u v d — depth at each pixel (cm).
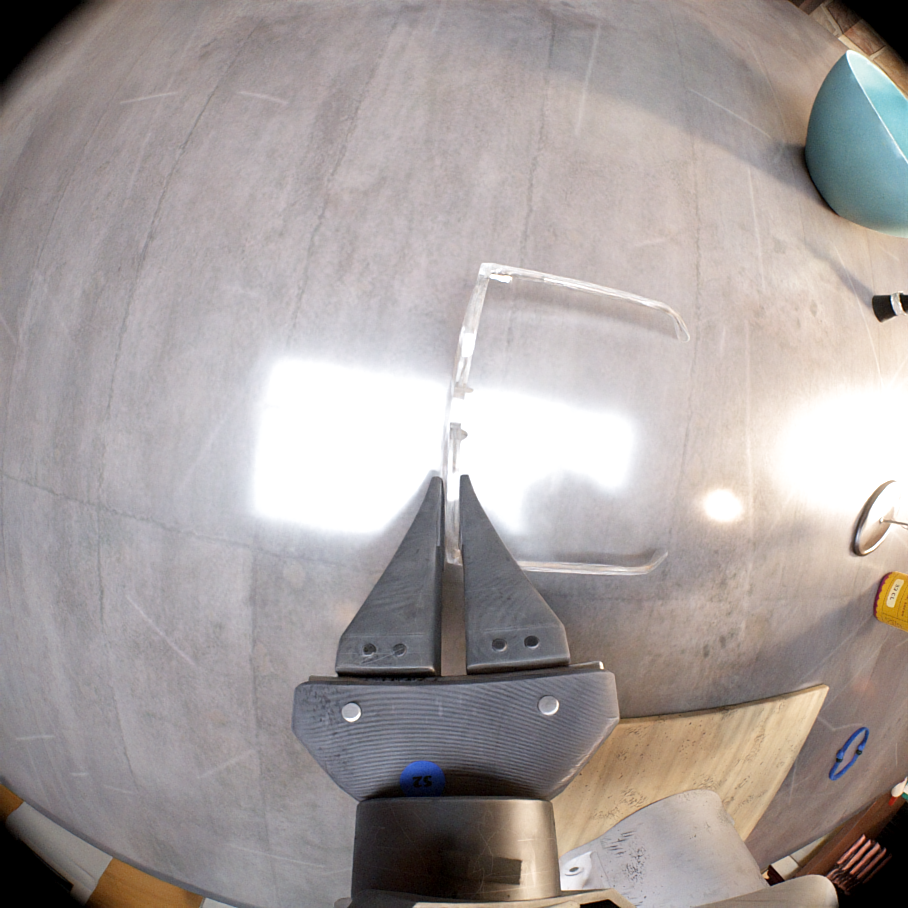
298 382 22.2
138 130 20.0
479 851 6.6
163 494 21.6
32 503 20.3
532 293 23.3
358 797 8.7
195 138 20.7
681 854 19.2
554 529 23.9
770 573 25.8
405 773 9.1
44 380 20.2
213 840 22.2
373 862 6.7
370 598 14.6
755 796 26.2
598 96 23.4
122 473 21.2
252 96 20.9
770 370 25.2
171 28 19.3
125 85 19.3
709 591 25.2
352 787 8.8
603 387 23.9
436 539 17.0
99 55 18.4
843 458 26.4
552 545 23.9
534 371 23.5
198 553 21.9
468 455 23.3
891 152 14.1
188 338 21.4
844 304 26.1
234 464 22.0
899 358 27.3
